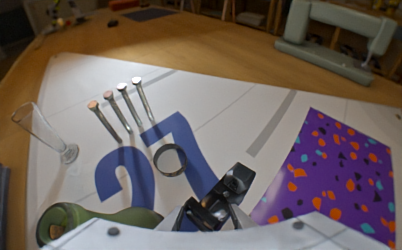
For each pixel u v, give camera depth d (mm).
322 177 206
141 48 693
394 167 174
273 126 329
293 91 438
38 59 580
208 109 380
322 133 296
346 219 129
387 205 120
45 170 173
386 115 306
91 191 172
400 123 267
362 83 447
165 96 416
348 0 1602
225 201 108
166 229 61
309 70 548
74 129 279
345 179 190
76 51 667
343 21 469
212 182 221
